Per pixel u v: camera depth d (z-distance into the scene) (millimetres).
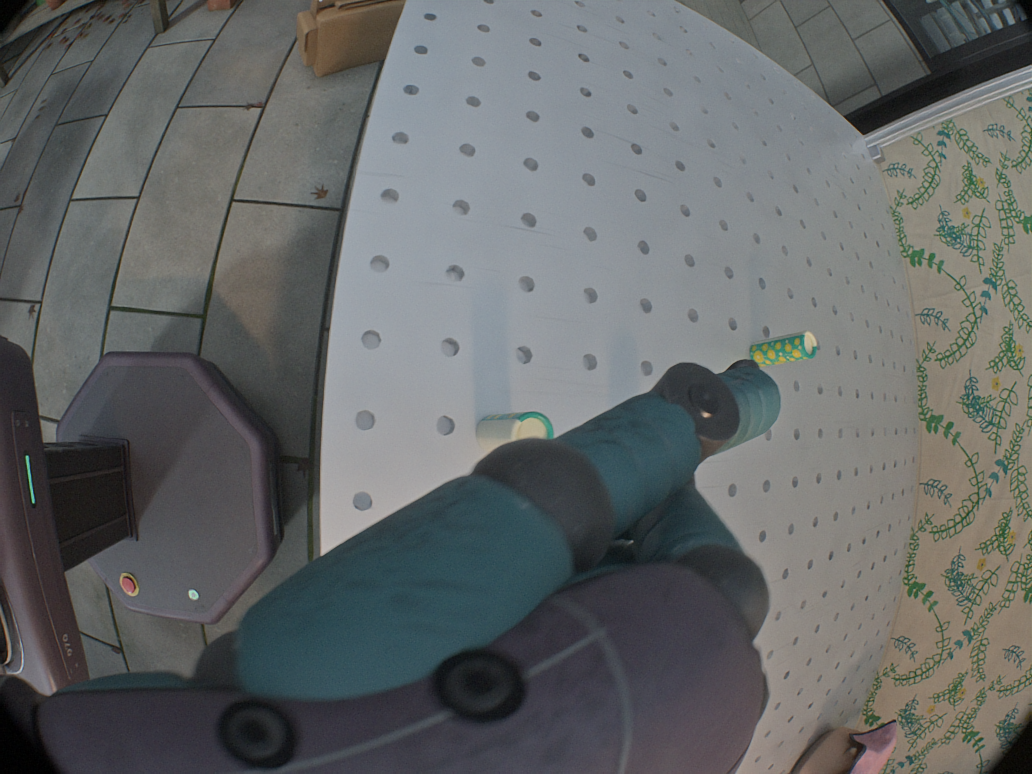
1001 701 179
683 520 69
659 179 397
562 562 51
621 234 371
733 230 427
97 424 580
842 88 938
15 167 584
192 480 653
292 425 963
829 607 446
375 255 296
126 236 826
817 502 440
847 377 487
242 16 958
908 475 562
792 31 1071
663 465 68
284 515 929
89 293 769
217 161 933
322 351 1009
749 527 393
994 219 408
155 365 647
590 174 368
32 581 118
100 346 779
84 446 466
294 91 1023
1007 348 406
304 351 992
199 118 911
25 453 148
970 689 281
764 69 529
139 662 686
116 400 605
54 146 677
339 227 1053
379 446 284
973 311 481
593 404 343
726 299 409
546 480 58
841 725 479
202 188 915
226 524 668
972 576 401
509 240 333
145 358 640
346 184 1066
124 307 817
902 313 598
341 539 267
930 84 631
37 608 113
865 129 929
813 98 587
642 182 388
